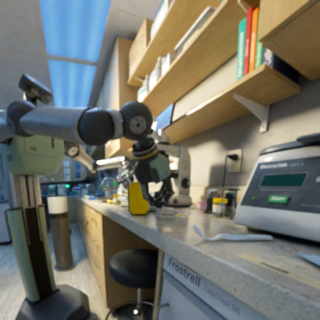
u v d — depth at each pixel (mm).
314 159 222
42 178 4896
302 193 227
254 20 368
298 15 232
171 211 479
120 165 1148
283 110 479
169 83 824
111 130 284
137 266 703
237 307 195
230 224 400
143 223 414
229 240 263
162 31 736
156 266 699
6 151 667
